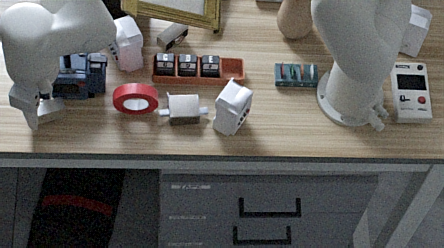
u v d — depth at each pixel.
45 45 1.327
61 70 1.549
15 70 1.375
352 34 1.409
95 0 1.366
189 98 1.652
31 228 2.386
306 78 1.744
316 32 1.817
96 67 1.572
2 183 2.437
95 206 2.427
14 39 1.305
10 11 1.316
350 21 1.388
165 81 1.675
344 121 1.736
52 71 1.408
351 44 1.428
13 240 2.382
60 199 2.408
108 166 1.670
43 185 2.445
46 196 2.426
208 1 1.730
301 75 1.741
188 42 1.733
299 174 1.948
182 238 2.133
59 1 1.348
